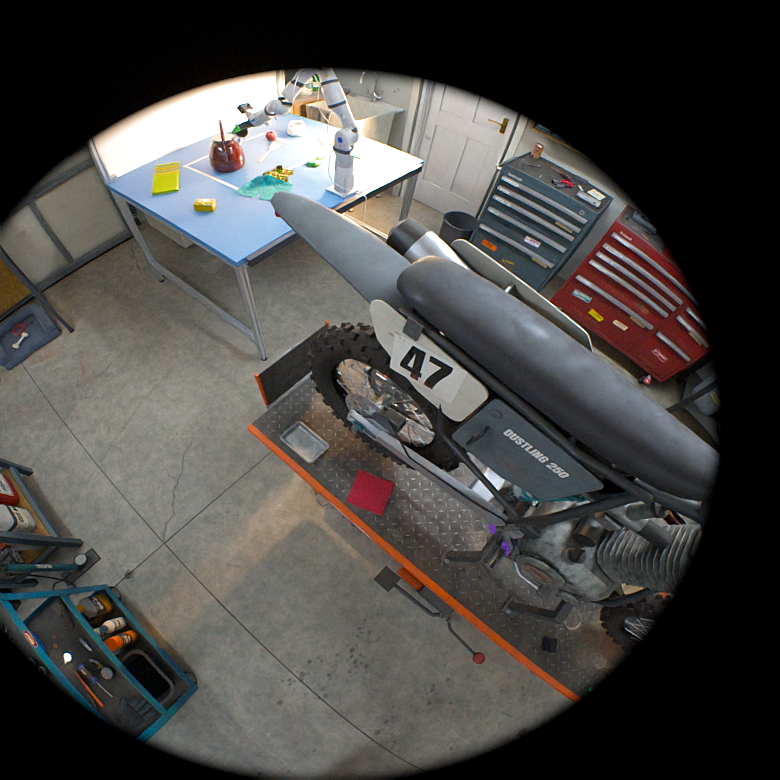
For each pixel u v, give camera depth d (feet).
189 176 5.702
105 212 8.006
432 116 7.553
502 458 2.456
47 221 7.014
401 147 8.654
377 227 9.424
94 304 8.060
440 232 8.806
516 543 3.425
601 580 2.671
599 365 1.828
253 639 5.302
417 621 5.475
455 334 1.956
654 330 6.319
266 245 4.904
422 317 2.335
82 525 5.931
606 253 5.989
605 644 3.893
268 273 8.541
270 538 5.974
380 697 4.977
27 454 6.438
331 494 4.694
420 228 2.399
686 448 1.572
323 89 3.985
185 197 5.407
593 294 6.837
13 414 6.789
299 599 5.583
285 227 5.073
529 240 6.991
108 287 8.298
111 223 8.364
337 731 4.740
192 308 8.024
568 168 6.249
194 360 7.425
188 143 6.238
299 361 4.892
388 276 2.305
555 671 3.785
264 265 8.659
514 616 4.092
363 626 5.432
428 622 5.470
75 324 7.798
